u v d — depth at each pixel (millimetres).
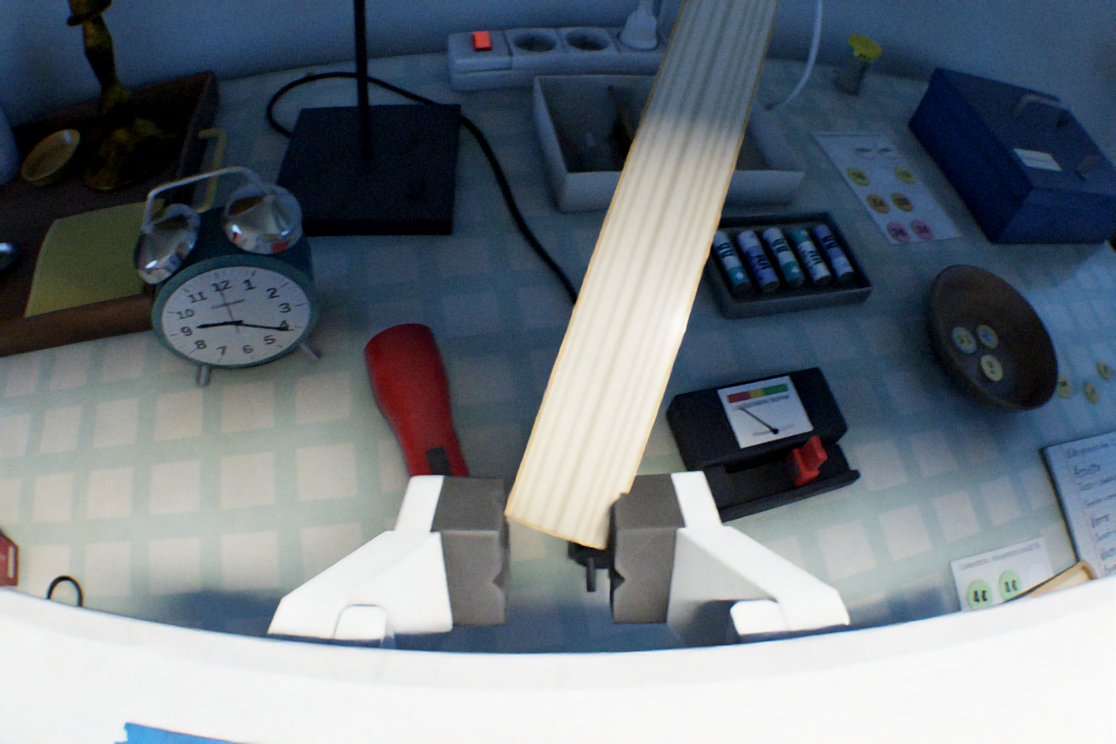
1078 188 531
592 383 102
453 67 559
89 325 394
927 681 52
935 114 616
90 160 477
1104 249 634
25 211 457
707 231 102
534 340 453
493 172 531
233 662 55
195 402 398
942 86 593
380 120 525
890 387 472
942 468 441
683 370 455
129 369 402
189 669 53
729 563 84
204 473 375
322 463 391
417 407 375
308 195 474
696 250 102
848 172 594
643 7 564
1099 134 894
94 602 320
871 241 550
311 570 357
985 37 706
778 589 78
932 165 635
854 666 56
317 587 78
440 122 530
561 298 473
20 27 427
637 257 103
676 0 638
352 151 503
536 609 364
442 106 542
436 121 531
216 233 329
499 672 58
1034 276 572
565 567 378
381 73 590
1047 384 462
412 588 88
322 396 413
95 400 386
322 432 401
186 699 50
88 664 51
